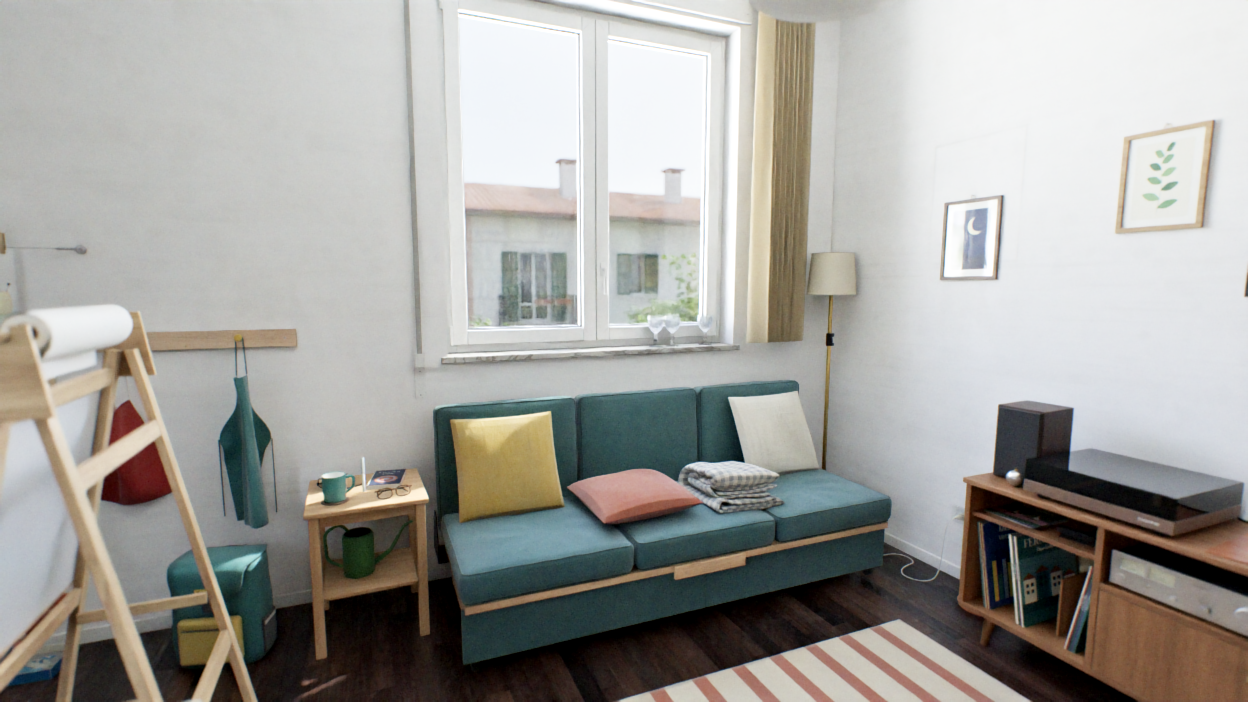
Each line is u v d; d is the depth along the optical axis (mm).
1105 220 2182
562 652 2226
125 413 2185
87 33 2093
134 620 2331
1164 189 2012
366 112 2459
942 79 2762
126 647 1222
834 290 3152
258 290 2378
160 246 2240
